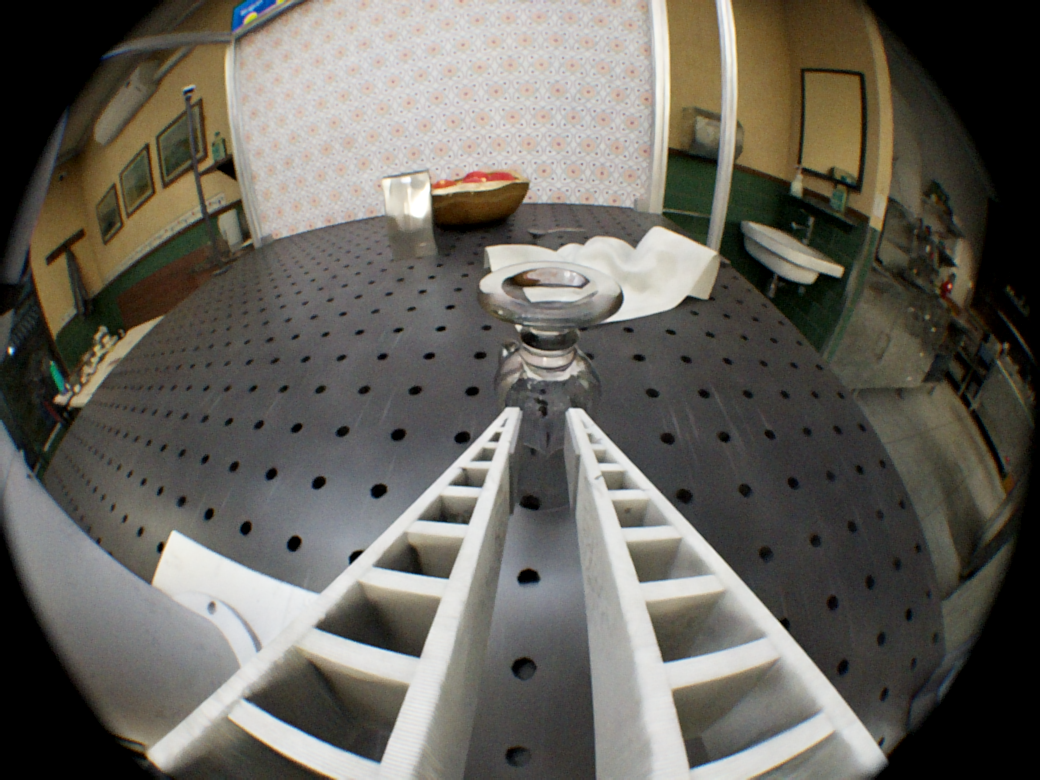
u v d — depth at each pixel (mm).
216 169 982
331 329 376
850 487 171
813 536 156
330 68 564
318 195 861
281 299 479
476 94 671
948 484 724
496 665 128
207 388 308
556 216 763
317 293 474
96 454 205
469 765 84
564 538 181
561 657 129
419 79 631
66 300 828
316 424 255
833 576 126
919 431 1128
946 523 565
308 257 662
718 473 204
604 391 273
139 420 261
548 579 163
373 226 817
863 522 145
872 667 60
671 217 1400
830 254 967
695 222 1400
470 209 608
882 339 1064
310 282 521
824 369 286
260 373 317
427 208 498
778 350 314
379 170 822
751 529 168
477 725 102
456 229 688
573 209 828
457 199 584
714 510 183
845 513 157
